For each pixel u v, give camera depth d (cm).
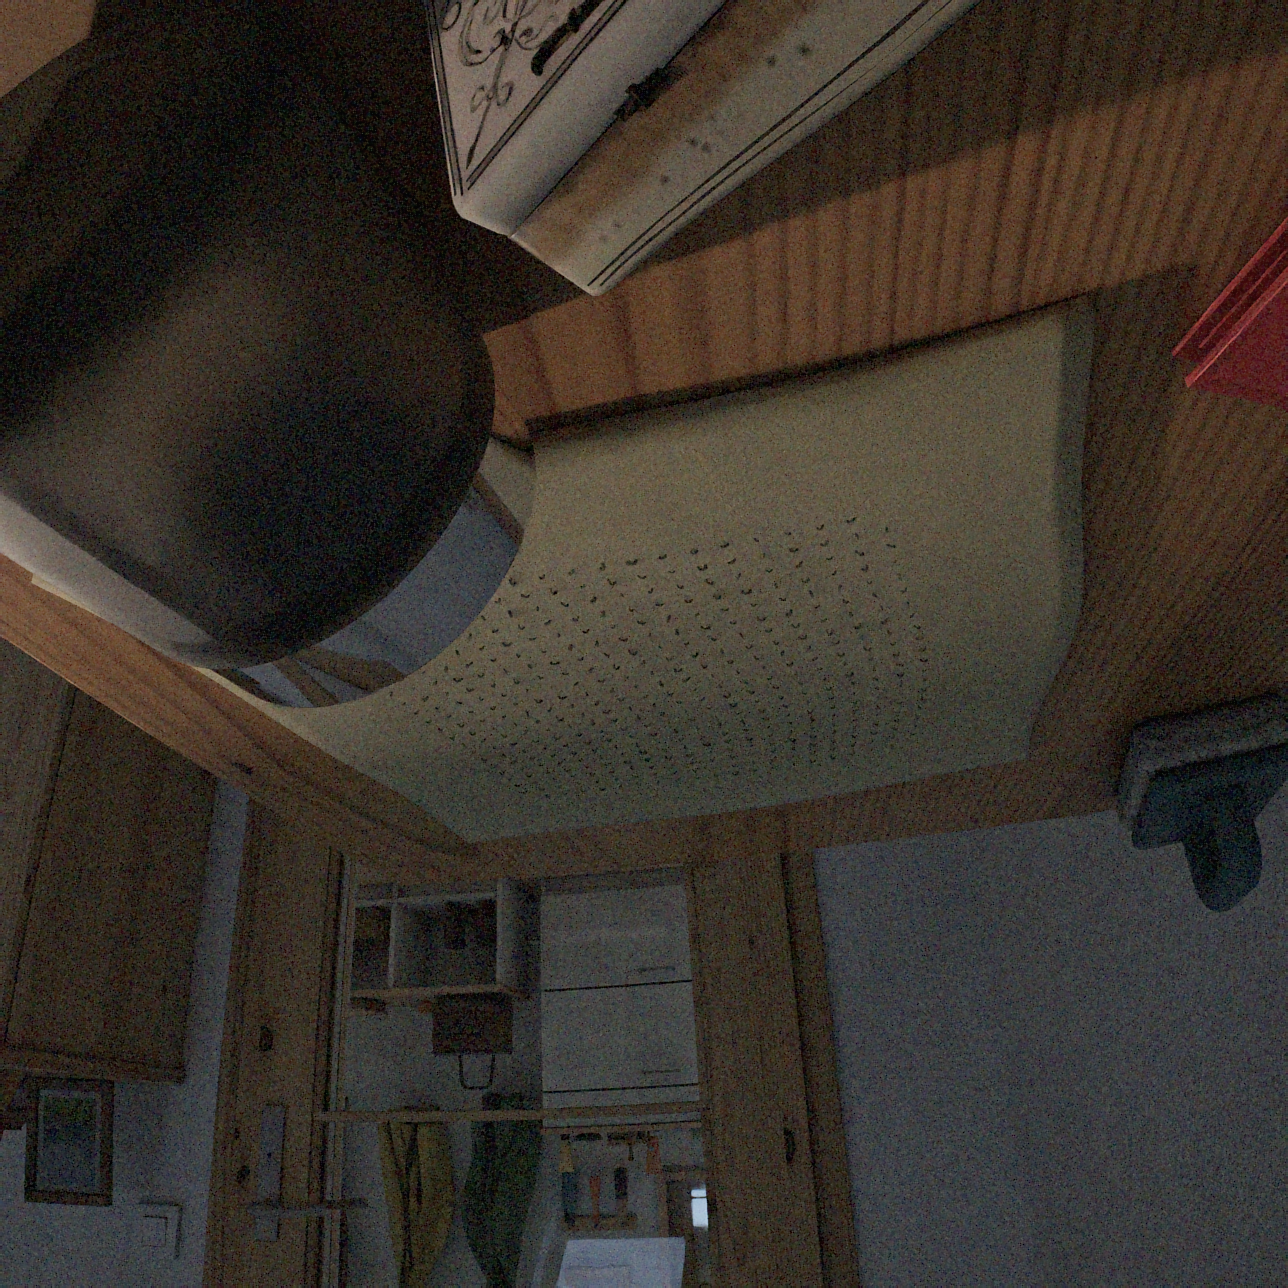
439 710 28.8
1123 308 16.0
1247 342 15.3
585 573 22.3
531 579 22.4
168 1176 137.7
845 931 140.2
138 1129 142.2
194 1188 136.3
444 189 13.4
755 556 22.0
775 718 30.7
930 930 137.9
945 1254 116.1
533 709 29.1
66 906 126.9
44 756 129.2
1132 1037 73.4
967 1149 122.2
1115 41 11.5
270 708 27.9
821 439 18.2
